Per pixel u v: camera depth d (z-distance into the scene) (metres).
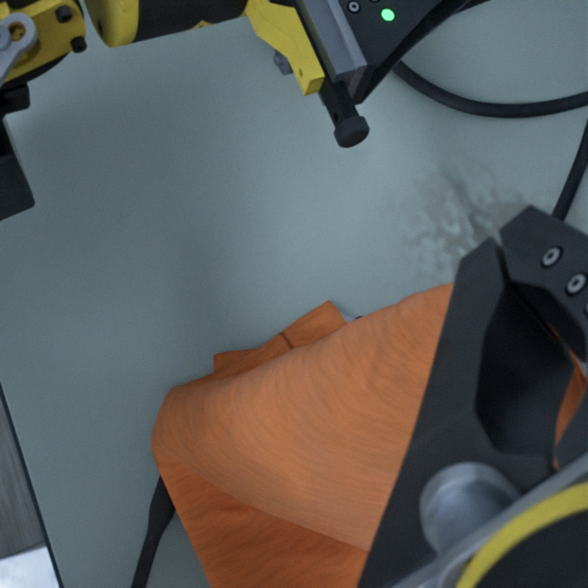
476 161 0.609
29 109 0.620
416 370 0.349
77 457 0.570
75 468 0.569
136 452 0.571
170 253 0.598
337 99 0.465
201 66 0.625
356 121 0.461
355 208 0.603
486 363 0.250
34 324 0.588
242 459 0.470
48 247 0.599
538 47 0.626
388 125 0.615
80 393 0.579
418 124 0.615
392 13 0.476
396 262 0.595
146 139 0.614
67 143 0.614
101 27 0.484
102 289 0.593
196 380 0.557
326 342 0.406
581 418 0.214
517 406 0.253
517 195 0.604
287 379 0.428
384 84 0.621
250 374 0.469
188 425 0.501
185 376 0.581
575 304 0.237
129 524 0.562
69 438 0.573
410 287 0.591
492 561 0.183
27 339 0.586
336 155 0.611
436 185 0.606
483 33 0.628
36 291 0.593
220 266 0.595
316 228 0.600
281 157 0.611
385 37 0.471
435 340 0.333
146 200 0.605
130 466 0.569
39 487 0.567
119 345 0.585
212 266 0.595
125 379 0.580
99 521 0.562
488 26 0.629
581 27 0.629
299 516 0.494
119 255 0.598
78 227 0.602
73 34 0.453
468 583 0.186
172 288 0.593
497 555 0.182
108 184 0.608
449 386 0.250
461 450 0.233
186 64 0.625
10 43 0.419
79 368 0.582
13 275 0.595
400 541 0.228
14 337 0.587
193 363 0.582
